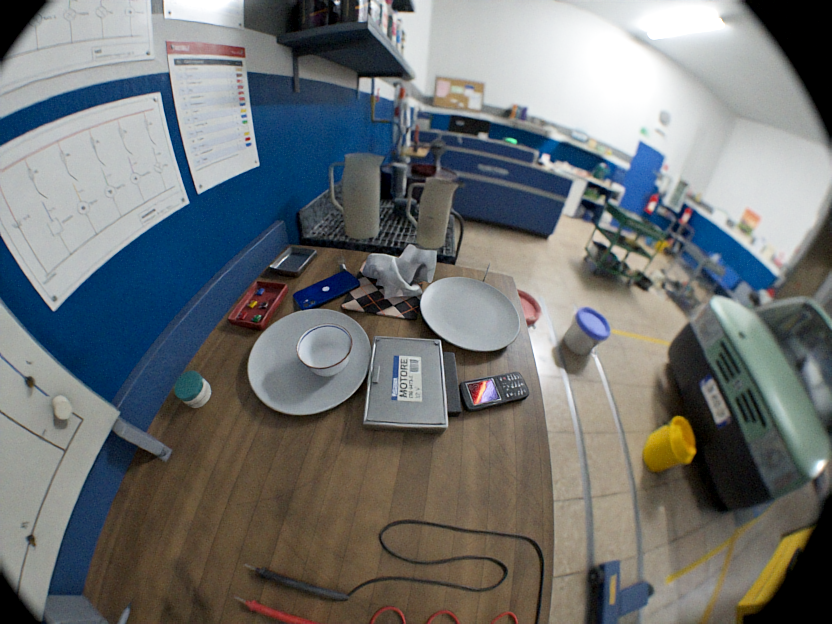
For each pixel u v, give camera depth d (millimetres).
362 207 907
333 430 325
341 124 855
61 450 100
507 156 2326
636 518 705
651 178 3074
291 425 323
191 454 263
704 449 685
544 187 2466
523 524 232
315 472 280
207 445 279
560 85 2607
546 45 2160
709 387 764
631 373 1429
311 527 228
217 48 224
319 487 266
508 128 3475
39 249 95
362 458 300
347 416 342
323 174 841
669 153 2526
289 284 549
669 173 2794
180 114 237
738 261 1952
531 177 2428
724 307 794
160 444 250
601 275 2455
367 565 201
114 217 196
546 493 259
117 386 232
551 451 1076
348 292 531
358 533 229
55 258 120
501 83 2910
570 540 724
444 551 215
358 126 1039
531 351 444
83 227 152
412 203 895
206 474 248
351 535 226
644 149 2760
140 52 109
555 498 892
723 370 697
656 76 1646
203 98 263
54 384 107
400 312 495
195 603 117
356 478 280
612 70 2009
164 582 120
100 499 145
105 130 131
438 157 1622
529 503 252
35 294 98
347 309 500
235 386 356
